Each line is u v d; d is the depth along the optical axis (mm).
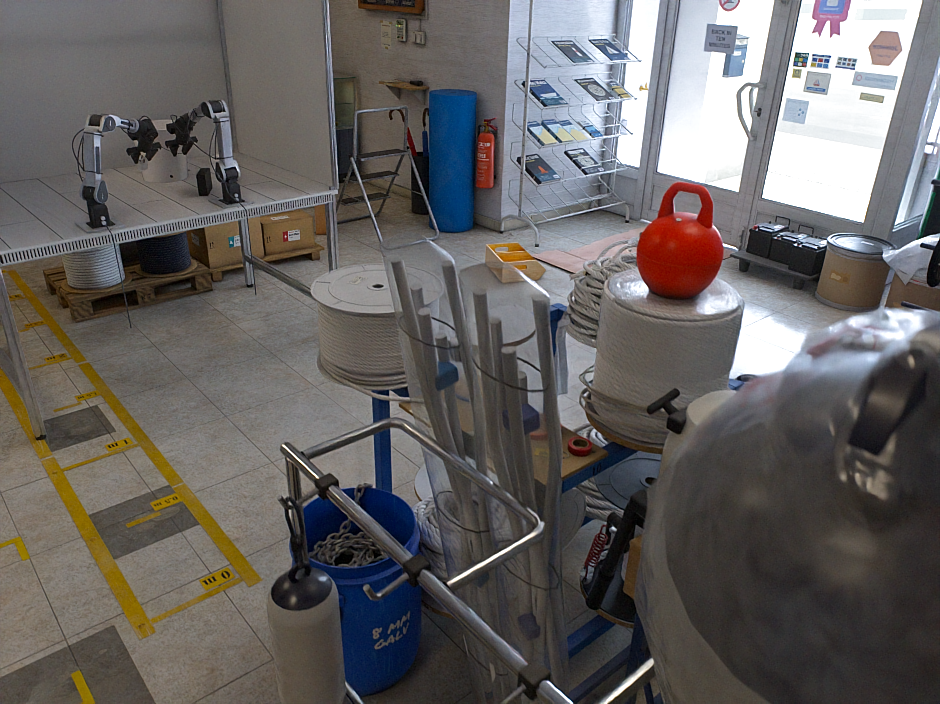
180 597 2367
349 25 6626
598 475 2095
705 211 1652
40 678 2080
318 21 3371
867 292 4560
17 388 3094
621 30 5820
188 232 4850
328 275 2143
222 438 3177
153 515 2716
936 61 4255
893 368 428
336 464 3033
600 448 1823
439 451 1373
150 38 3827
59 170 3761
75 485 2860
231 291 4622
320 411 3393
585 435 2620
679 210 5908
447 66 5776
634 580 1636
